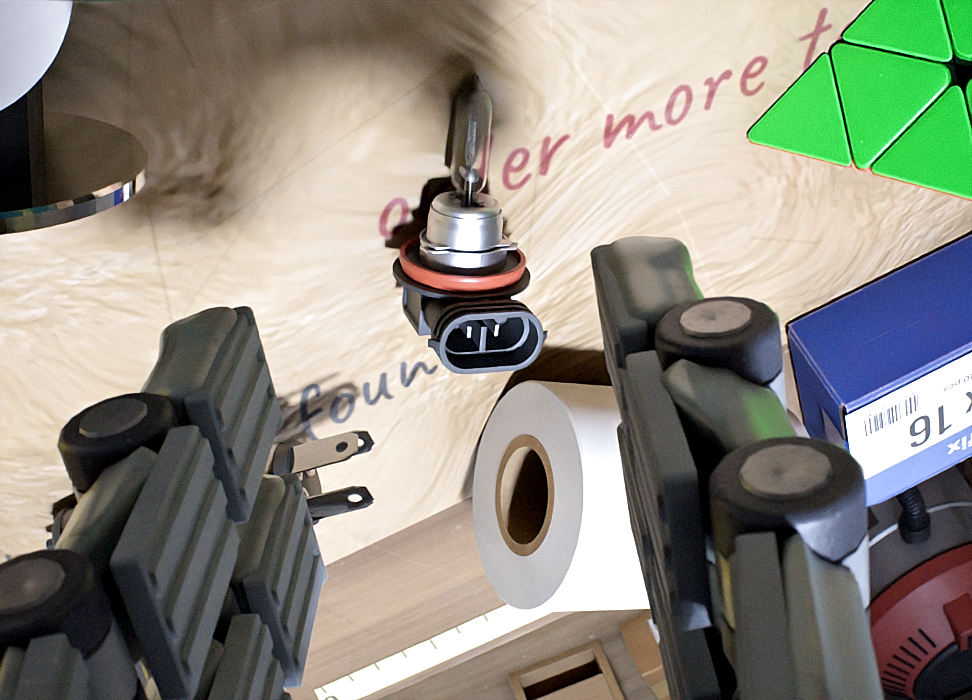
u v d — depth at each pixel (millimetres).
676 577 127
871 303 362
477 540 354
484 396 349
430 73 275
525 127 293
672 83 298
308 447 306
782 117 309
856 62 299
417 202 298
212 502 149
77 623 119
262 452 173
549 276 327
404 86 276
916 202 352
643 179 315
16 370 293
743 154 320
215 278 294
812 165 330
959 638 1639
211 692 149
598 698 1700
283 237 292
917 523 1683
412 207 298
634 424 139
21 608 118
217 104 264
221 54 256
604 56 287
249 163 276
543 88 287
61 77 248
